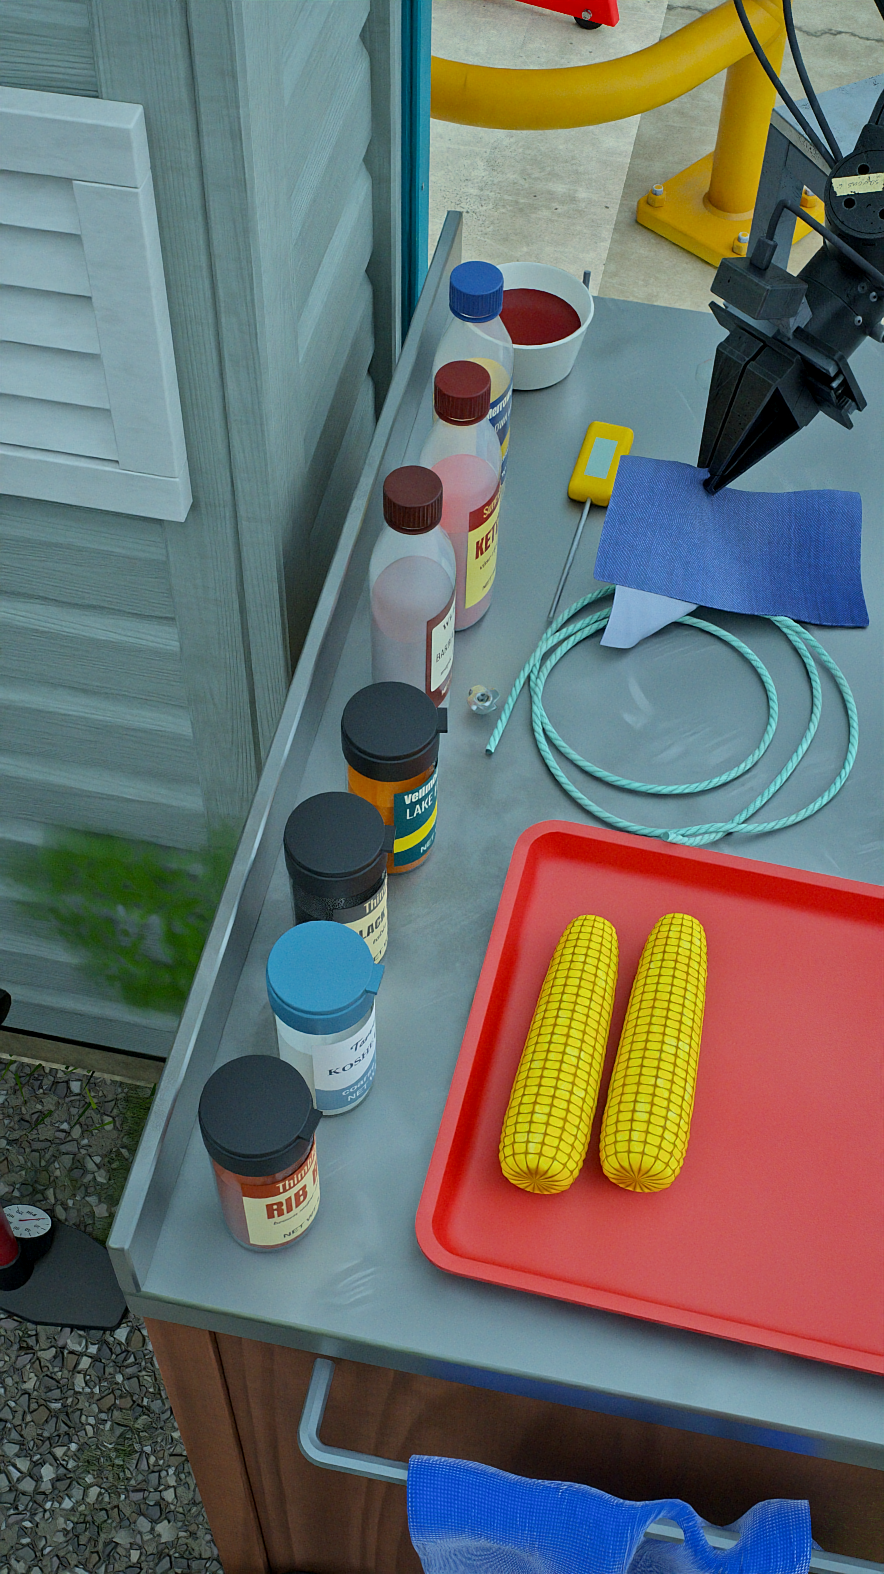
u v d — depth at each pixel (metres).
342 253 1.341
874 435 1.353
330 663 1.182
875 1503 1.039
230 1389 1.112
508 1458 1.109
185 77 0.971
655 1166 0.957
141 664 1.399
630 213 2.961
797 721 1.191
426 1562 1.009
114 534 1.294
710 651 1.225
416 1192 0.993
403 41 1.328
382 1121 1.017
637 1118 0.967
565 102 2.484
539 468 1.325
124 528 1.291
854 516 1.266
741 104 2.745
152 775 1.515
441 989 1.068
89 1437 1.794
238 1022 1.052
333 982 0.928
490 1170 0.998
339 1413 1.106
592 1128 1.014
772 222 1.124
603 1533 0.958
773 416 1.233
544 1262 0.967
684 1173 0.999
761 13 2.608
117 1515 1.751
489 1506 0.964
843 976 1.074
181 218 1.045
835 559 1.261
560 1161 0.957
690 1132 1.013
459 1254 0.966
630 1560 0.965
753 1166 1.002
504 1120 0.987
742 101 2.741
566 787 1.148
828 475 1.327
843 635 1.236
